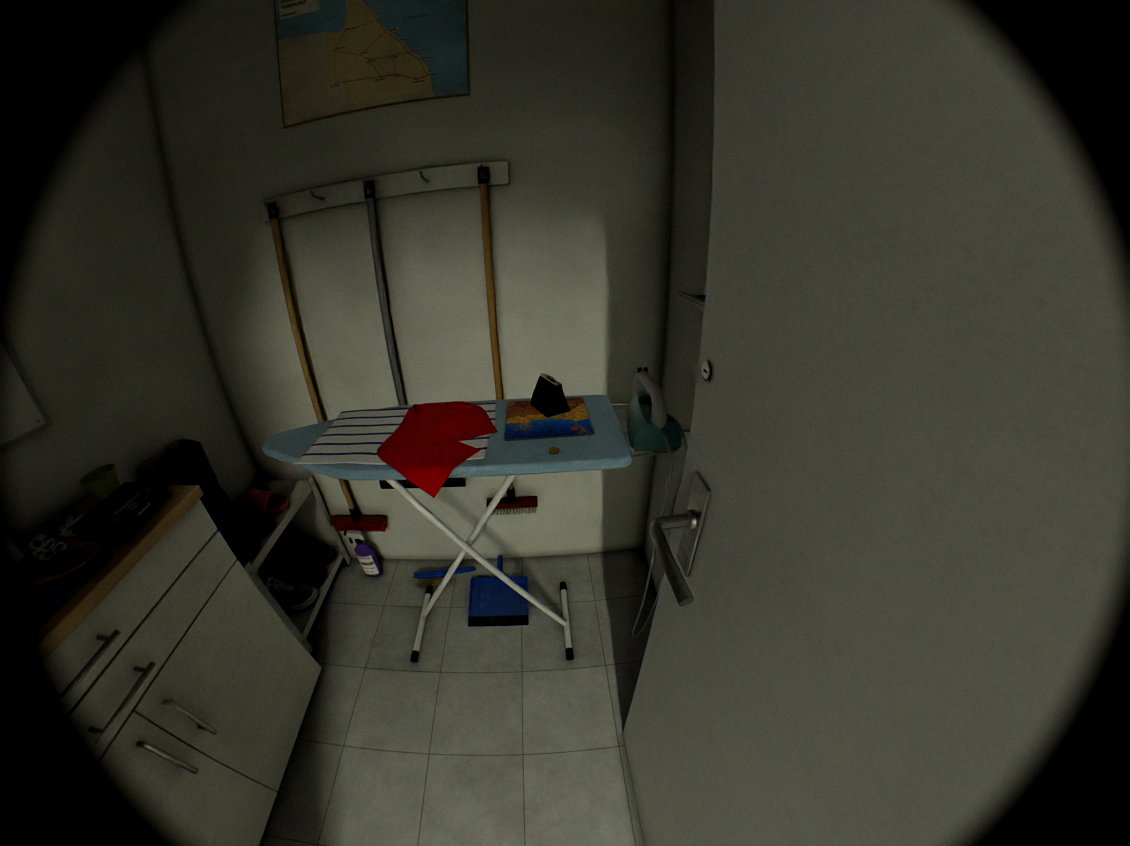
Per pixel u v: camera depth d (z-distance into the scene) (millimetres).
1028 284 86
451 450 859
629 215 1067
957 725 105
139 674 438
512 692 1114
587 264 1131
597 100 893
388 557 1642
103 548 466
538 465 819
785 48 179
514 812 766
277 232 915
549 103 889
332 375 1212
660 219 1078
